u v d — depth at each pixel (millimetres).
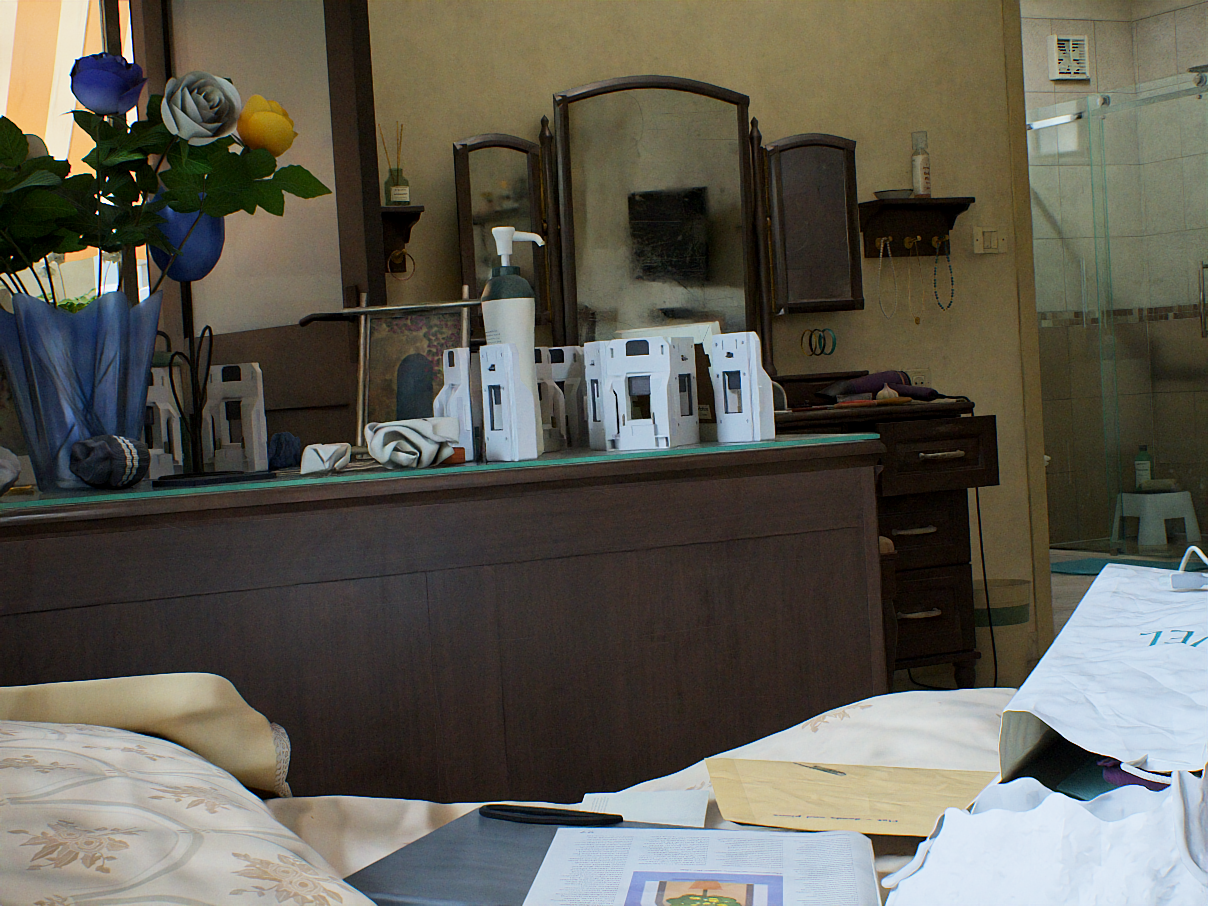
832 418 5027
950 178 5773
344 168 3993
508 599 2235
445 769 2201
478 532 2217
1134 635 1563
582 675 2277
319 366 4134
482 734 2220
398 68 5007
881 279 5666
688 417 2487
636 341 2401
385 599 2169
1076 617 1612
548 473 2256
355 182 3962
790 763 1703
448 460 2281
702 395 2548
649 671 2316
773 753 1785
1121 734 1401
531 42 5172
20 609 1994
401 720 2178
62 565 2012
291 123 2245
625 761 2302
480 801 2220
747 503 2374
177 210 2224
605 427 2407
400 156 5010
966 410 5219
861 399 5122
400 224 4993
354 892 1031
